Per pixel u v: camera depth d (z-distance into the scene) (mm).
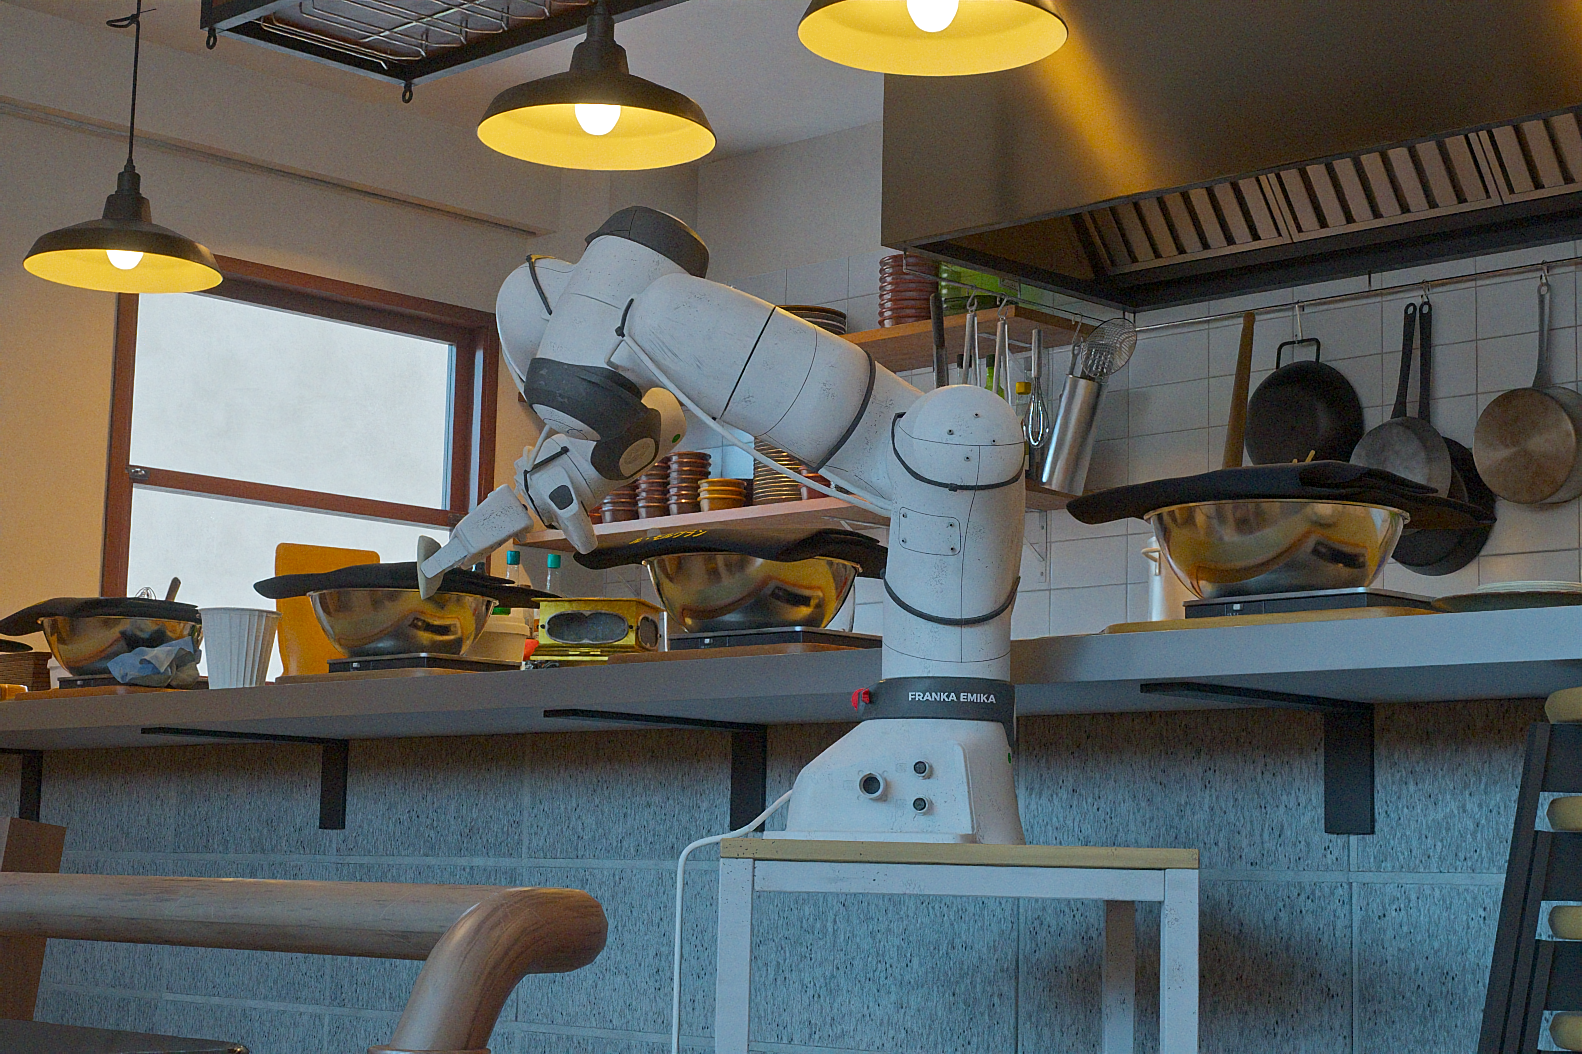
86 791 4060
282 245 5958
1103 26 4627
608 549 2843
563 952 673
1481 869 2386
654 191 6368
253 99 5789
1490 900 2376
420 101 5997
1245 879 2562
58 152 5576
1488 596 2066
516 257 6440
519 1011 3296
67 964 4044
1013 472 2218
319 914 773
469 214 6235
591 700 2759
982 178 4787
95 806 4038
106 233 4113
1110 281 5388
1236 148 4397
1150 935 2633
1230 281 5265
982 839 2215
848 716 2858
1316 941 2498
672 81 5802
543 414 2366
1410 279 5023
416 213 6234
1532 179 4727
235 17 4331
